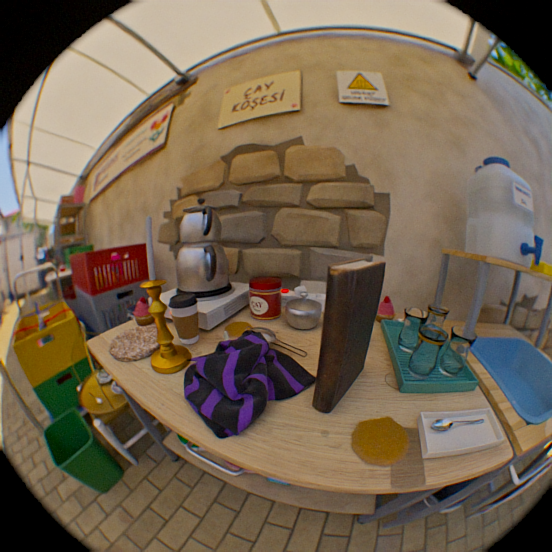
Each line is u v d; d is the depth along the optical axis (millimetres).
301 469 140
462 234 485
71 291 965
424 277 578
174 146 742
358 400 241
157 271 993
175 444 438
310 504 289
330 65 410
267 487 347
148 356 305
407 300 620
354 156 547
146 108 712
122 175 933
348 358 212
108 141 939
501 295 465
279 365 323
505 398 142
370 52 318
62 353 379
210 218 421
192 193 789
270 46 411
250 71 500
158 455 465
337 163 572
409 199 528
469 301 533
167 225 872
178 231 881
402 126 445
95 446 236
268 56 444
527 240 192
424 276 577
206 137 674
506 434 87
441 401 202
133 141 796
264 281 504
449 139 388
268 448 167
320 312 466
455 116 329
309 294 620
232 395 219
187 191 779
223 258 528
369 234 613
